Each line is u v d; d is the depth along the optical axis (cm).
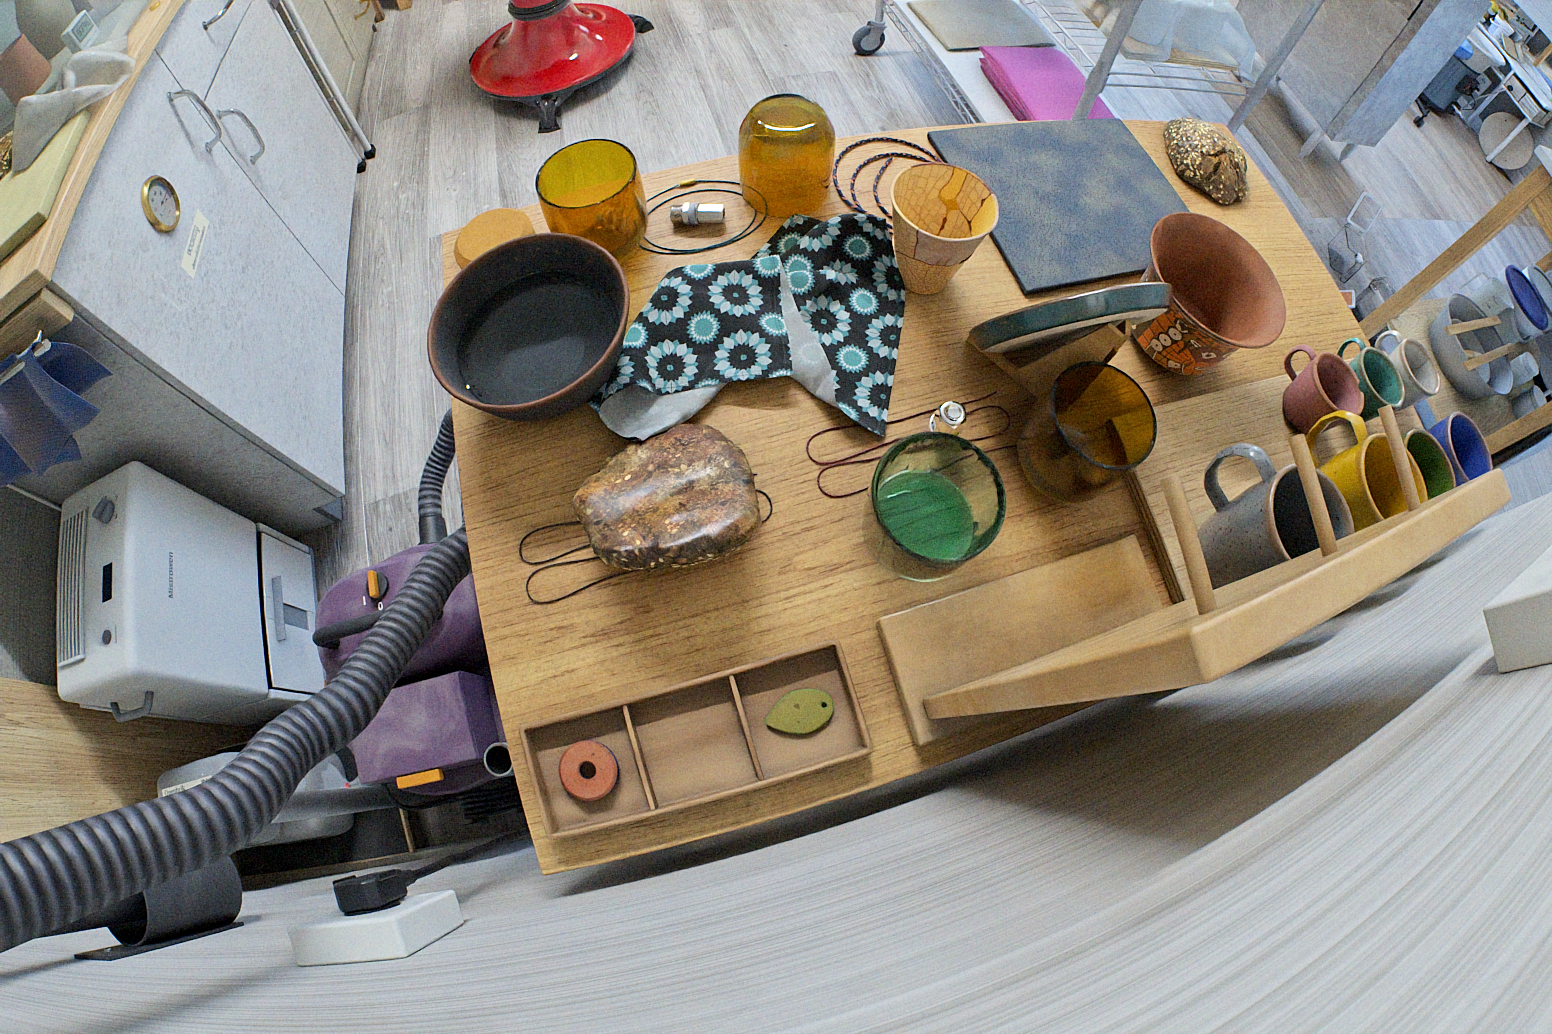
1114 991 10.7
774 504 45.9
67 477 68.8
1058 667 21.5
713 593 44.1
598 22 151.8
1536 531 28.9
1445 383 123.1
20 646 58.6
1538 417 89.8
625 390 47.3
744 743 41.2
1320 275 56.0
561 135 152.2
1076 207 54.3
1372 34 117.9
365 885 30.7
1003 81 129.0
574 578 44.0
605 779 39.2
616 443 46.7
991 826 28.5
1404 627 28.0
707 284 48.1
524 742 39.1
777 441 47.2
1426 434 41.0
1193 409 47.8
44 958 24.2
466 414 46.9
